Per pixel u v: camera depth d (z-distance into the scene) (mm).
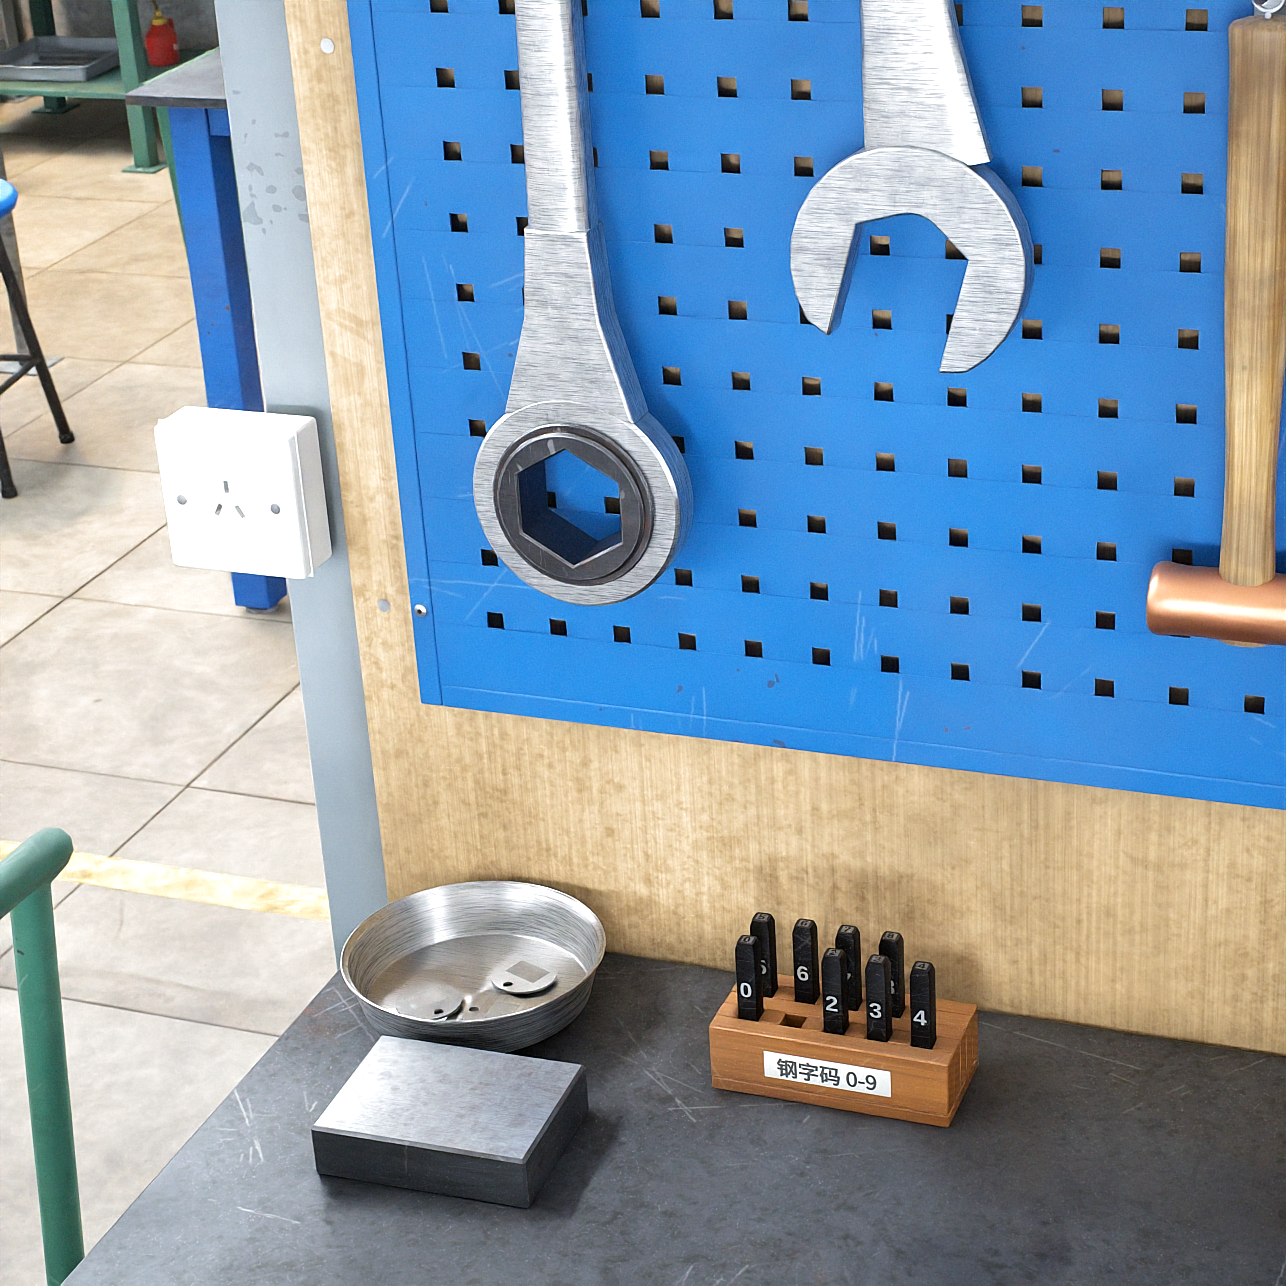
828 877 1528
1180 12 1234
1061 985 1502
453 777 1596
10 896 1500
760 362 1385
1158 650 1371
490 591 1505
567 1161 1419
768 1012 1462
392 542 1541
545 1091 1425
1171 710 1383
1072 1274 1311
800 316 1389
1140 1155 1393
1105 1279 1306
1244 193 1208
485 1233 1368
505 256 1413
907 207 1262
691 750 1526
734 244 1386
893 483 1386
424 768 1601
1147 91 1254
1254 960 1450
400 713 1590
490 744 1576
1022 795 1460
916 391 1360
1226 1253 1318
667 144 1353
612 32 1339
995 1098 1446
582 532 1433
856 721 1454
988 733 1427
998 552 1381
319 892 3327
